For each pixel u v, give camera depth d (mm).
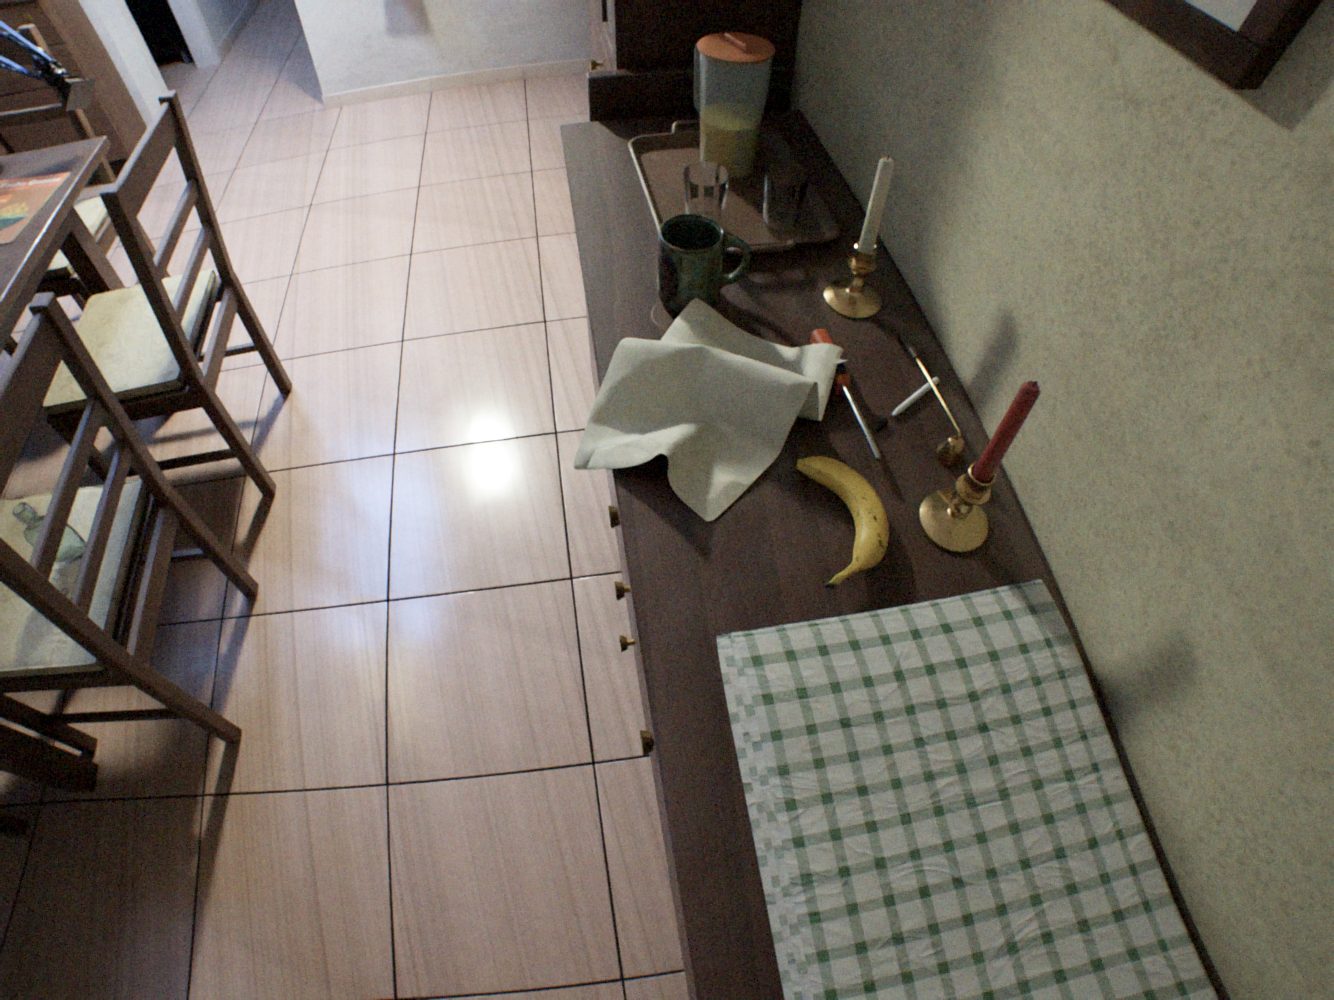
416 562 1734
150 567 1250
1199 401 529
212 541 1489
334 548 1758
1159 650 607
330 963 1234
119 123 2661
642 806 1416
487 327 2175
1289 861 471
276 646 1611
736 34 1060
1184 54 459
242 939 1250
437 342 2145
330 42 2813
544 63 3077
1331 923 445
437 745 1488
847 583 777
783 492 843
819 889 586
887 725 666
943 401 871
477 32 2907
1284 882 477
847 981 541
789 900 583
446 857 1359
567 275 2300
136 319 1580
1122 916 551
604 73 1278
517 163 2696
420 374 2074
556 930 1282
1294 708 461
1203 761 553
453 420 1975
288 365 2115
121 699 1527
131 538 1243
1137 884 565
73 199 1434
